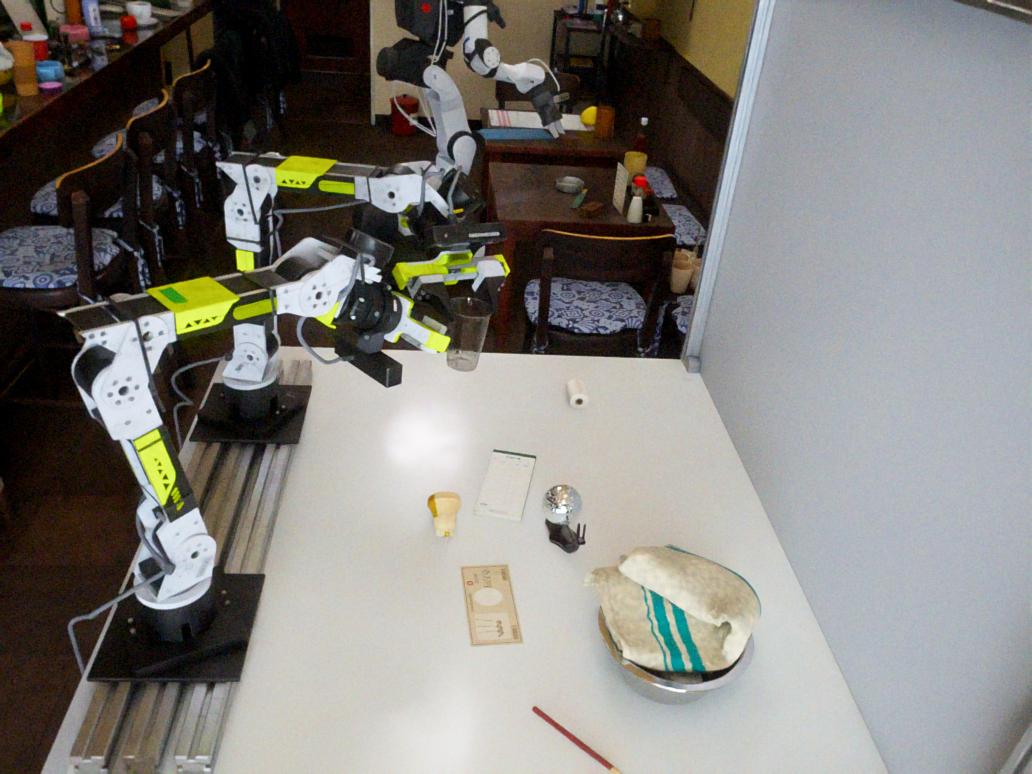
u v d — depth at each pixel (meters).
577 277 2.527
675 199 3.908
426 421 1.654
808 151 1.361
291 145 5.550
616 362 1.905
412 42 3.455
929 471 1.006
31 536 2.379
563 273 2.528
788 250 1.430
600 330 2.668
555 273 2.534
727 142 1.661
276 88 4.120
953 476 0.959
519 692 1.136
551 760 1.053
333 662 1.154
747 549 1.411
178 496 0.996
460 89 6.016
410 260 3.768
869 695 1.126
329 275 1.013
